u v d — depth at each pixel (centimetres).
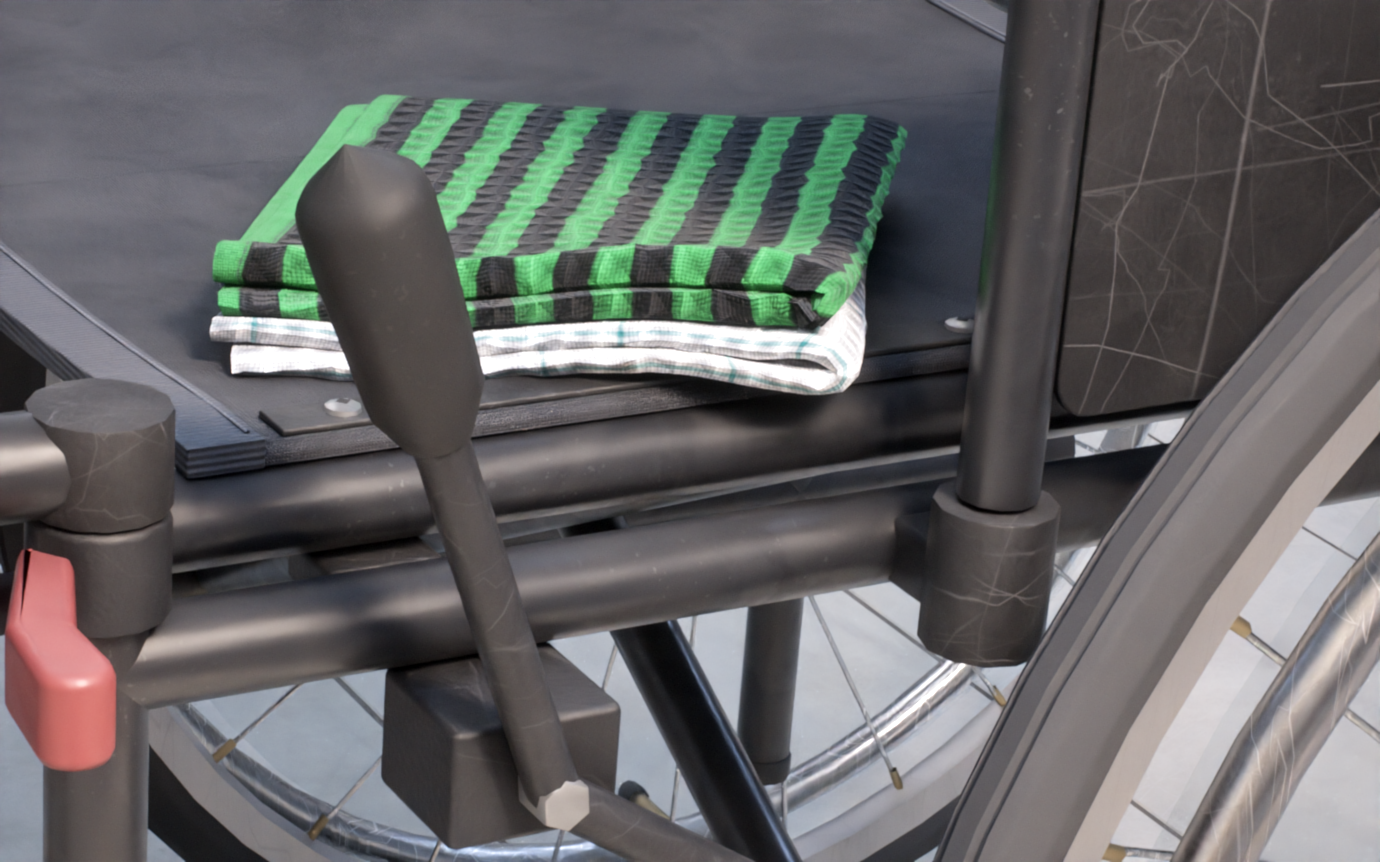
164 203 91.3
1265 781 74.6
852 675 180.1
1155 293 78.3
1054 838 76.4
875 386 81.5
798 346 77.6
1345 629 74.4
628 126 93.1
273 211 84.8
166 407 69.8
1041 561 77.9
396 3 109.6
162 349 80.1
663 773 168.5
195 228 89.6
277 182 93.6
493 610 70.3
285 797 142.4
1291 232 79.7
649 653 100.3
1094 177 76.2
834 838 153.5
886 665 181.5
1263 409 75.4
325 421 74.8
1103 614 75.8
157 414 69.5
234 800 136.7
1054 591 191.7
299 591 73.4
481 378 68.0
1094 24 74.0
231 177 93.7
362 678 175.6
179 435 73.7
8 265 85.3
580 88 103.7
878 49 110.2
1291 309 76.3
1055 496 82.2
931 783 154.9
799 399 80.4
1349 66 78.8
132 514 69.3
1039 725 76.0
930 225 93.6
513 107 94.2
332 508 74.5
